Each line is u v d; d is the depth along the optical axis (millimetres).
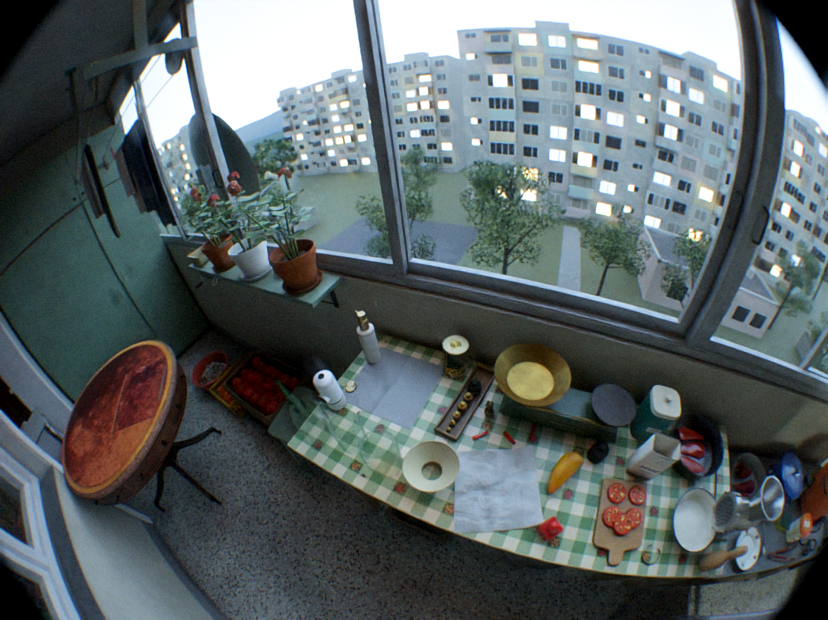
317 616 821
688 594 484
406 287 961
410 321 1035
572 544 486
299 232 848
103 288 1451
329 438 806
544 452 695
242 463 1490
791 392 343
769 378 413
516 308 809
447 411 819
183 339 2257
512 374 761
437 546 1101
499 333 873
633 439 654
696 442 566
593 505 548
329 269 1095
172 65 324
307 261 933
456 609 839
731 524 254
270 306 1518
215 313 2207
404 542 1131
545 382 724
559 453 683
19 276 698
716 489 424
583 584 798
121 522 776
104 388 1005
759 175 238
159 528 1062
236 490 1348
